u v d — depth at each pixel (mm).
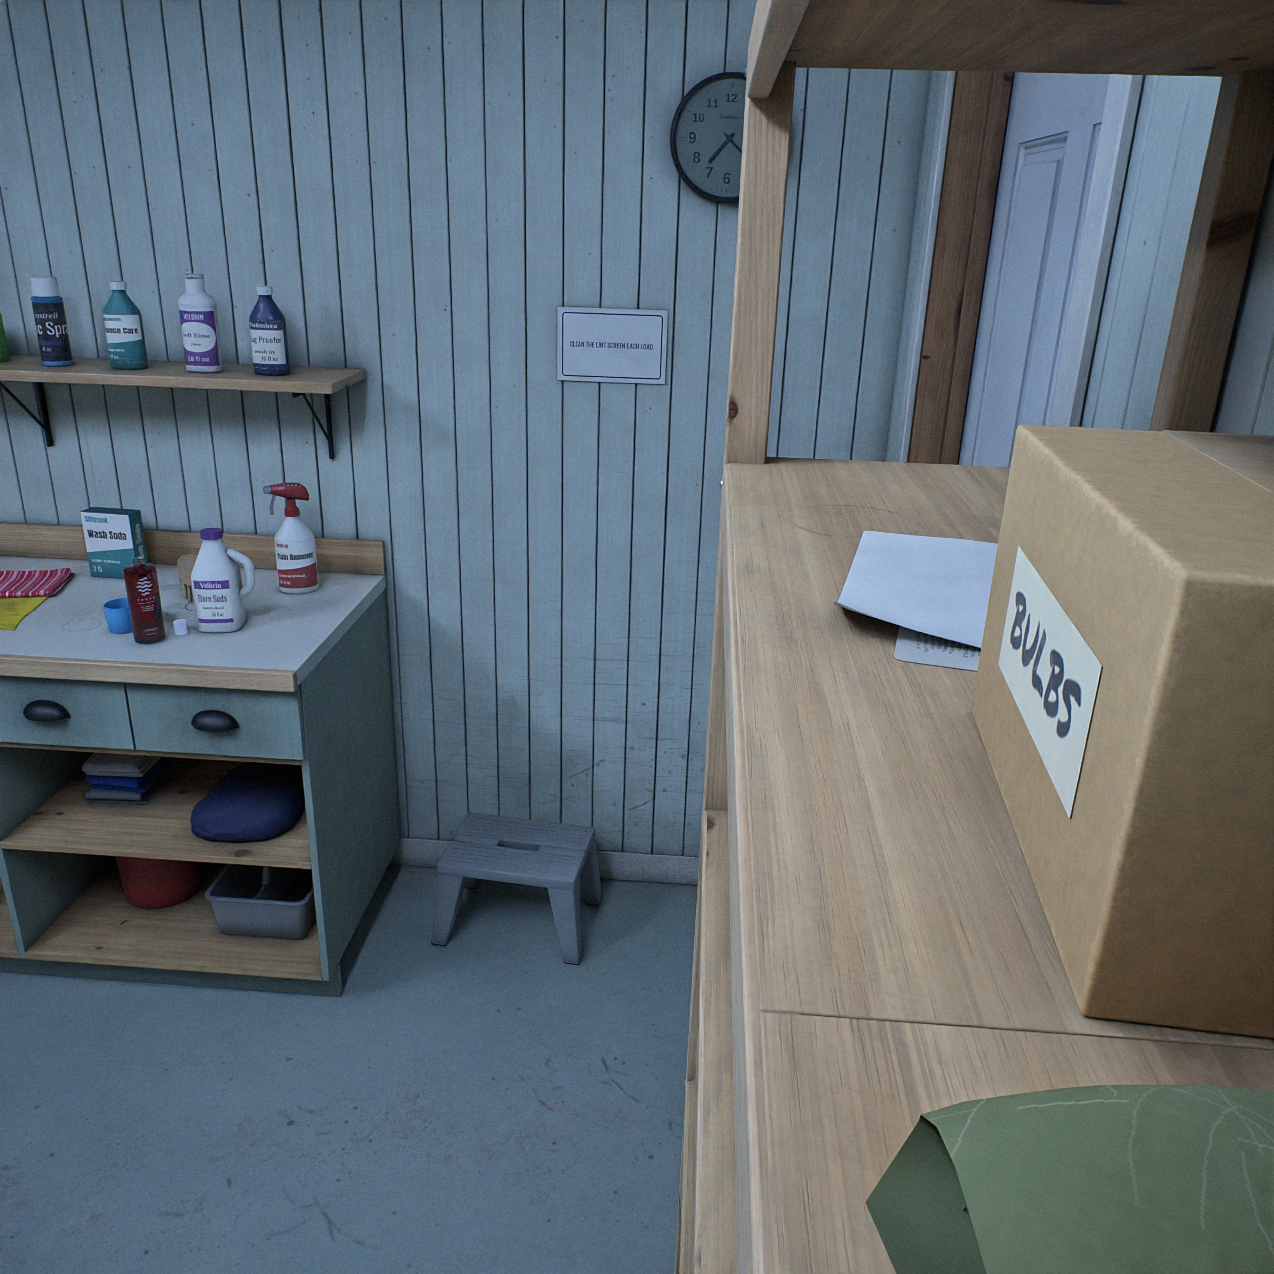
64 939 2574
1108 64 802
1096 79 1542
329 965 2480
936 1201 167
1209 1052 283
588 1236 1985
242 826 2415
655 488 2629
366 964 2682
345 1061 2375
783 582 641
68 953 2527
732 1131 702
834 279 2420
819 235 2388
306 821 2526
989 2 595
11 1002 2520
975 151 2034
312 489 2695
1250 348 864
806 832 379
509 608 2775
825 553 700
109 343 2417
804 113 2310
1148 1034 288
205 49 2347
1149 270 1071
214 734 2245
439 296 2498
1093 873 292
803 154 2330
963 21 652
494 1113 2250
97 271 2535
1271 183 845
